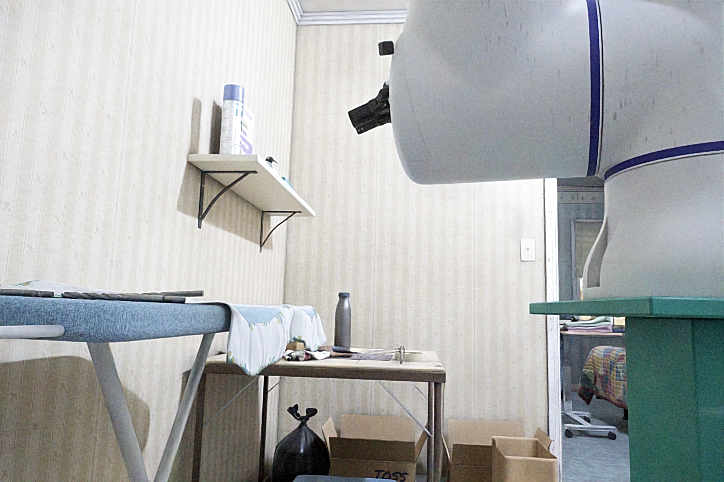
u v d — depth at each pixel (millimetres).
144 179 1354
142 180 1344
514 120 444
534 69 430
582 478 2911
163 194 1456
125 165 1265
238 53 2043
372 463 2319
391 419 2625
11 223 912
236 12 2013
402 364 1627
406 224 2791
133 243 1306
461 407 2641
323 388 2715
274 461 2433
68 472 1073
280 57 2662
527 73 432
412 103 466
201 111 1703
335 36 2971
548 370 2613
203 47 1711
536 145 453
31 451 968
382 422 2624
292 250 2828
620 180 436
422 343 2700
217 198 1711
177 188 1541
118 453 1254
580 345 6458
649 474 432
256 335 680
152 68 1386
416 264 2757
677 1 406
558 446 2568
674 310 317
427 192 2803
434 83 458
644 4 418
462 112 454
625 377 3964
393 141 2858
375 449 2282
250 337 657
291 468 2360
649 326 438
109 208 1202
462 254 2743
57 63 1021
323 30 2982
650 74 403
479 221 2758
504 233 2737
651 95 407
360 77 2924
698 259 360
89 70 1121
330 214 2835
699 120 387
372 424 2625
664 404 413
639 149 418
